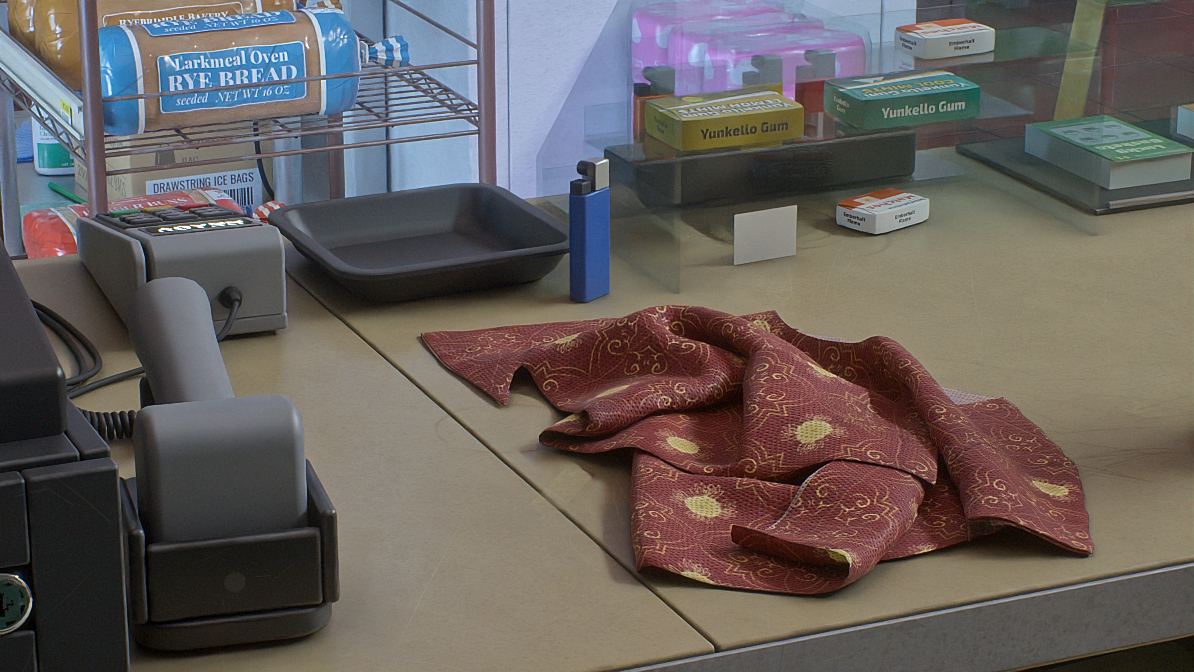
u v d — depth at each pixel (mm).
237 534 1229
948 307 1668
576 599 1289
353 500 1397
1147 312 1659
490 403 1522
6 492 1121
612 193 1855
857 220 1802
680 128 1750
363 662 1229
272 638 1240
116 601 1152
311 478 1265
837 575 1304
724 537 1340
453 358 1579
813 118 1885
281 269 1612
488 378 1542
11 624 1135
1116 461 1443
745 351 1491
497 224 1788
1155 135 1929
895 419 1457
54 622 1144
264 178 4179
